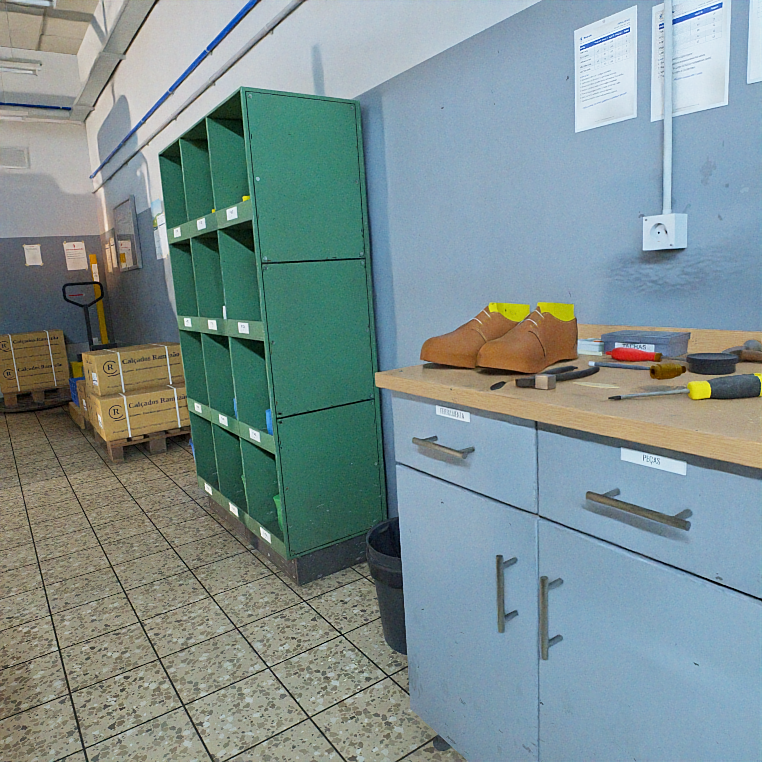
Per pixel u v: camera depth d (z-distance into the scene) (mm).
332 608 1961
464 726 1182
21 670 1717
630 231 1314
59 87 6081
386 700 1515
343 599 2013
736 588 679
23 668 1726
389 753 1342
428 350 1167
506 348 1048
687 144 1179
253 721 1469
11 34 5498
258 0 2594
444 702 1229
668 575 751
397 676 1605
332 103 1957
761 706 673
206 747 1391
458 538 1104
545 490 906
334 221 2014
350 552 2227
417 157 1876
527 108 1492
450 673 1194
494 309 1245
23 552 2529
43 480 3512
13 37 5568
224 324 2213
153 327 5077
